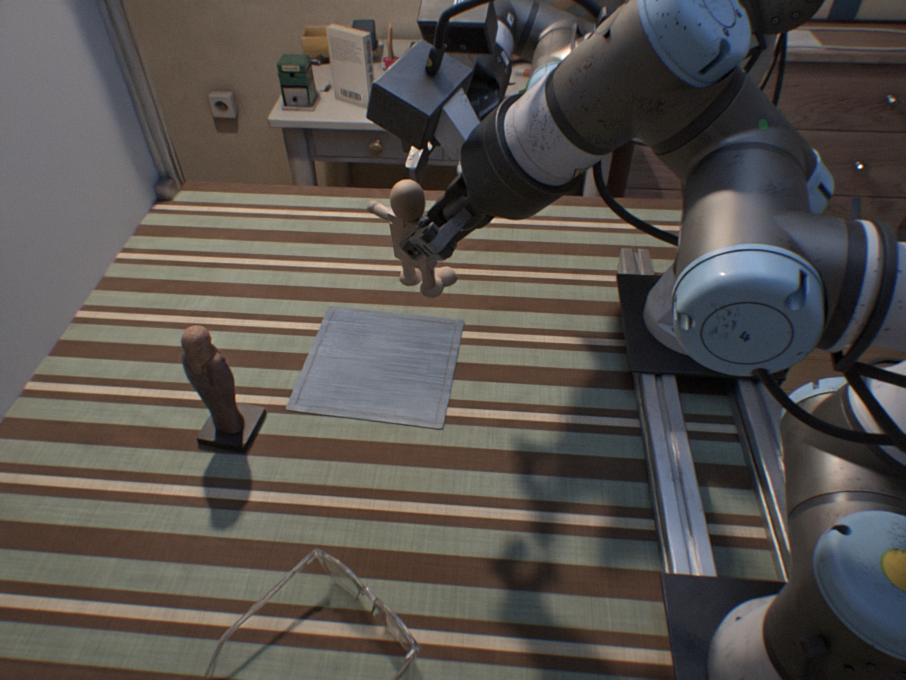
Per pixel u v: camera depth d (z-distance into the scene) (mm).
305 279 993
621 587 653
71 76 907
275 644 619
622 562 671
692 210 338
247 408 805
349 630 627
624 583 656
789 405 366
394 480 743
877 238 290
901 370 454
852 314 289
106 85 987
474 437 784
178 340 905
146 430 797
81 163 938
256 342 900
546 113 395
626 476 743
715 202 323
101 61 972
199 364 689
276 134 2175
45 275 876
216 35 1962
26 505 726
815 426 357
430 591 653
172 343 901
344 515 713
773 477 693
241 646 618
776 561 661
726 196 321
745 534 691
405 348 887
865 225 297
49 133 869
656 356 809
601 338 897
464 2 413
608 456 762
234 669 603
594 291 966
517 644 616
